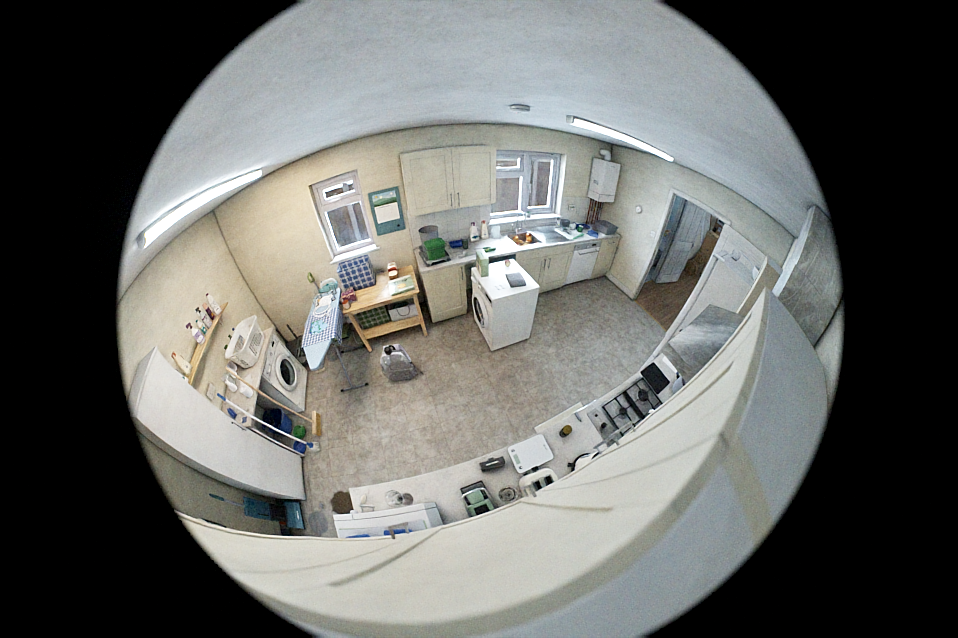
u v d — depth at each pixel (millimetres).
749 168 260
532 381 2417
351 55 140
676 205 3304
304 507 1198
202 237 981
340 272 2195
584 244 3062
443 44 178
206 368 965
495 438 1967
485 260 2249
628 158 2420
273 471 1040
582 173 2829
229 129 129
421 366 2584
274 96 142
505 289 2236
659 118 392
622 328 2931
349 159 1733
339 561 126
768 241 868
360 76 241
